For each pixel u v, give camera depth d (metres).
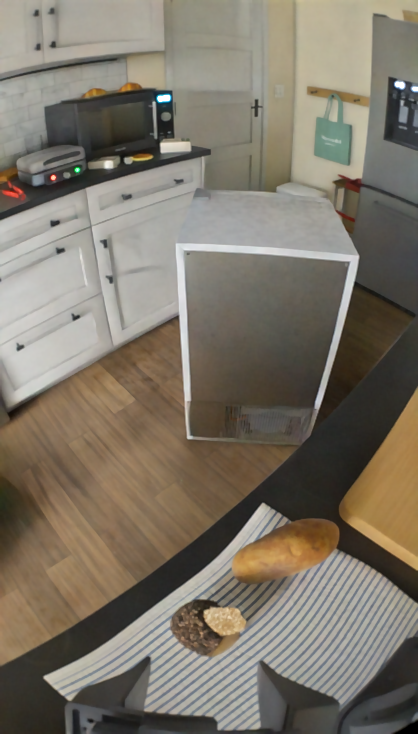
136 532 1.252
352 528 0.360
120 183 1.406
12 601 1.006
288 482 0.411
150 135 1.553
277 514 0.380
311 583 0.318
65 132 1.409
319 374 1.227
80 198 1.323
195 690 0.238
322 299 1.040
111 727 0.085
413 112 1.498
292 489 0.404
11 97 1.351
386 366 0.542
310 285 1.016
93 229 1.436
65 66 1.419
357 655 0.249
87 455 1.499
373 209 1.941
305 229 1.048
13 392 1.535
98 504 1.334
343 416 0.477
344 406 0.489
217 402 1.369
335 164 2.699
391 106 1.535
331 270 0.976
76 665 0.252
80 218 1.369
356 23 1.787
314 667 0.247
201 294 1.080
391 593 0.294
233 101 2.258
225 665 0.258
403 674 0.212
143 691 0.138
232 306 1.095
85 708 0.092
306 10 1.975
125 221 1.521
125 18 1.179
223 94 2.171
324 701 0.100
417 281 1.935
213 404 1.379
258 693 0.144
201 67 1.953
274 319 1.106
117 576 1.121
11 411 1.668
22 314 1.404
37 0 0.884
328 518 0.373
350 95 2.222
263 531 0.366
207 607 0.271
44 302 1.452
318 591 0.310
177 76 1.881
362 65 2.003
